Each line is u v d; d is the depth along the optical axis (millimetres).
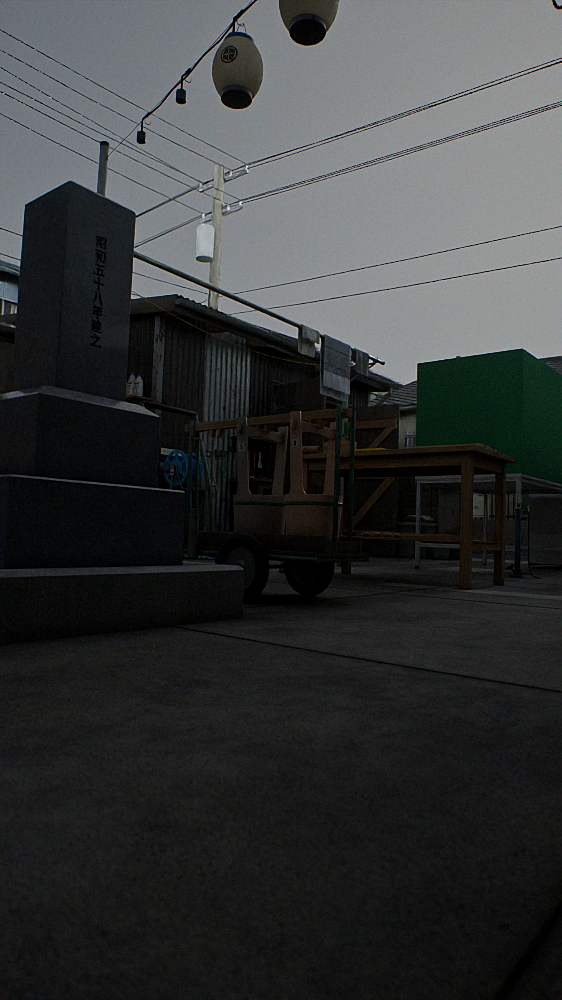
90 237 1864
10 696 1009
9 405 1756
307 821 611
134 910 453
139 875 501
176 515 1986
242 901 471
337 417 2458
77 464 1756
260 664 1336
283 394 7332
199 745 818
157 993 370
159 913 451
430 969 399
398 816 627
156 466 1972
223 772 729
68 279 1808
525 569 6046
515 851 560
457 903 476
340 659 1419
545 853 557
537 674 1319
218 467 6742
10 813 599
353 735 882
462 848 564
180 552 1997
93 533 1753
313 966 400
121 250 1951
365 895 484
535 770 763
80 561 1720
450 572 5113
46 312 1831
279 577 3907
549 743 867
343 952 415
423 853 553
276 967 398
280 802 652
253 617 2061
